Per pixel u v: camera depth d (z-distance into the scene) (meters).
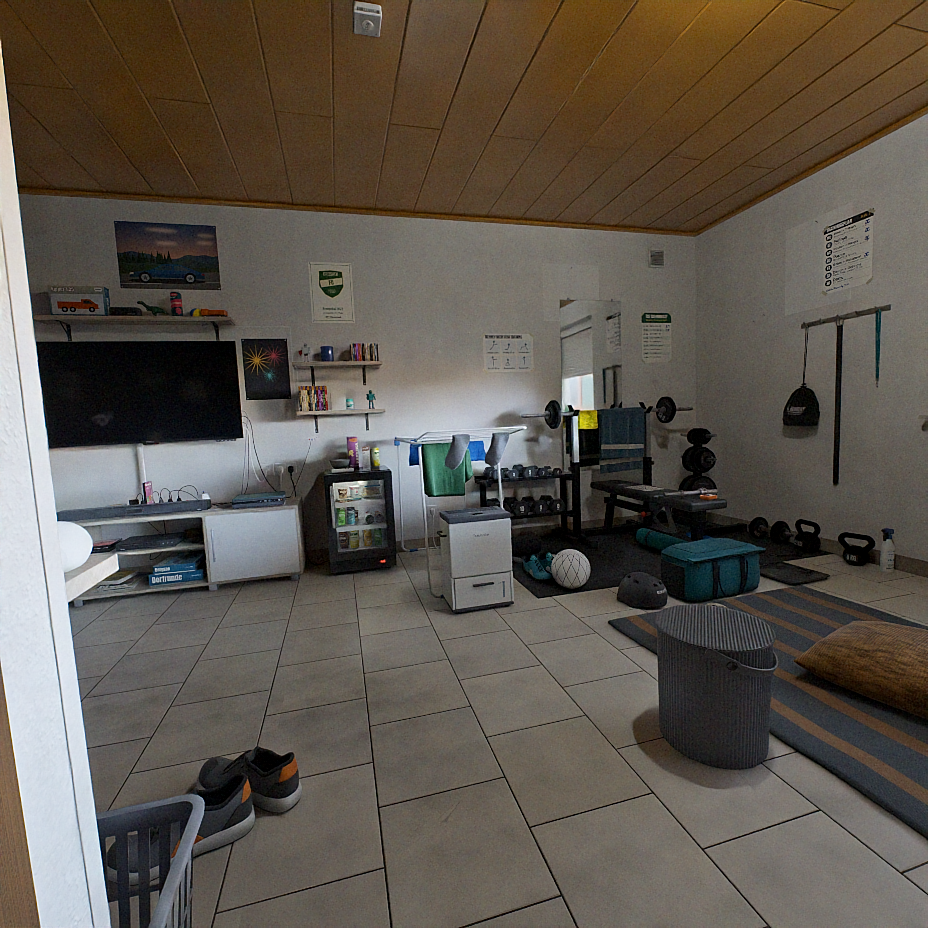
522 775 1.295
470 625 2.268
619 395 4.011
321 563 3.396
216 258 3.158
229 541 2.891
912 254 2.572
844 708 1.501
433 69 2.045
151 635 2.311
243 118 2.307
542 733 1.465
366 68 2.021
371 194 3.134
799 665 1.660
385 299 3.462
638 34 1.902
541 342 3.800
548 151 2.720
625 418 3.700
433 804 1.209
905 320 2.626
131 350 2.977
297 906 0.962
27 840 0.344
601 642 2.037
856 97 2.345
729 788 1.215
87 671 1.978
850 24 1.889
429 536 3.684
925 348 2.545
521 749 1.397
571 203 3.404
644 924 0.898
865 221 2.786
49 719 0.403
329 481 3.004
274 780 1.196
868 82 2.241
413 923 0.920
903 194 2.592
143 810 0.852
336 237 3.343
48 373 2.873
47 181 2.785
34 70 1.935
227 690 1.788
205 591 2.923
